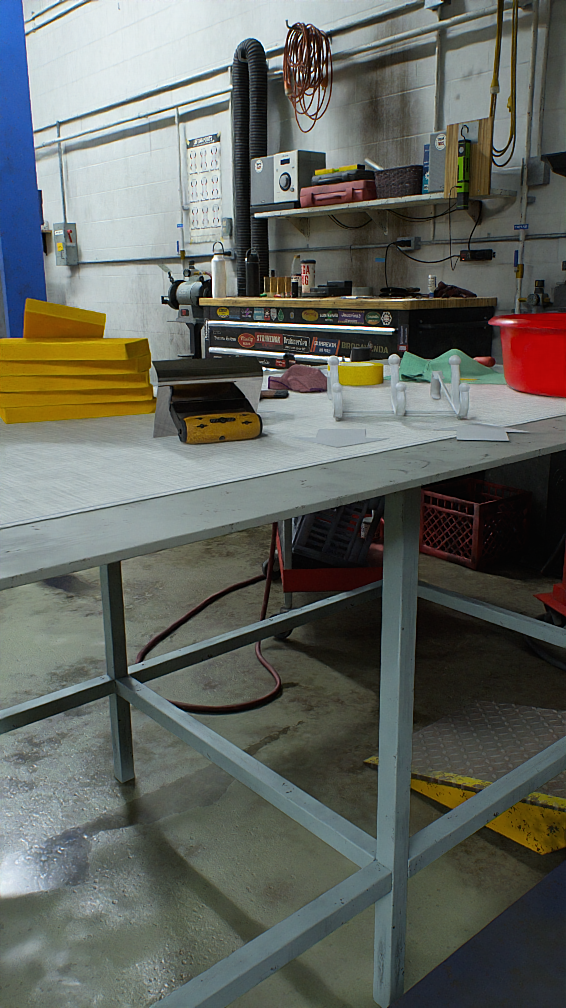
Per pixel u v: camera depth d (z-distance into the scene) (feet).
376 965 4.313
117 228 19.789
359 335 11.590
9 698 7.660
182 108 17.050
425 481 3.013
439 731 6.875
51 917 4.996
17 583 2.038
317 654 8.491
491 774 5.849
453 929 4.866
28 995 4.448
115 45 18.488
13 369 4.164
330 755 6.673
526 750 6.150
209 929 4.888
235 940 4.804
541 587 10.269
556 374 4.829
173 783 6.324
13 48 17.303
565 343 4.731
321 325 12.071
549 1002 3.717
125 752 6.293
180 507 2.628
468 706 7.351
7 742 6.920
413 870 4.196
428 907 5.040
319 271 14.862
